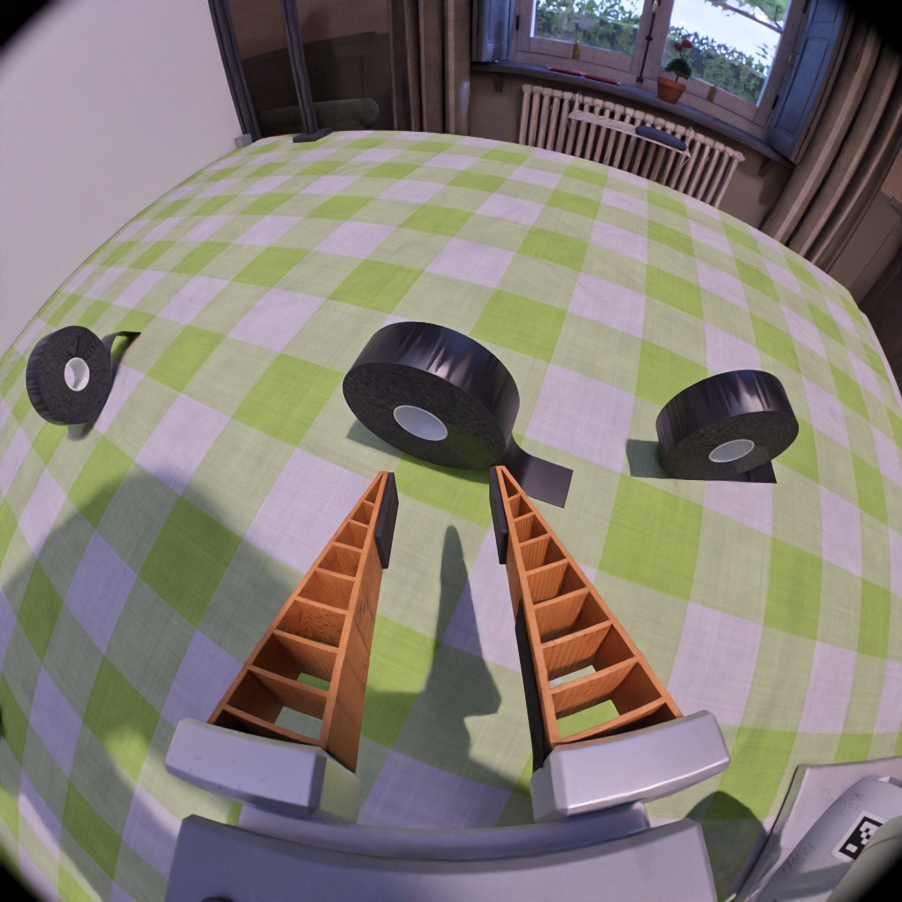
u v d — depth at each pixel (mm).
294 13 285
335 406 229
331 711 52
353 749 58
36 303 329
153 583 174
